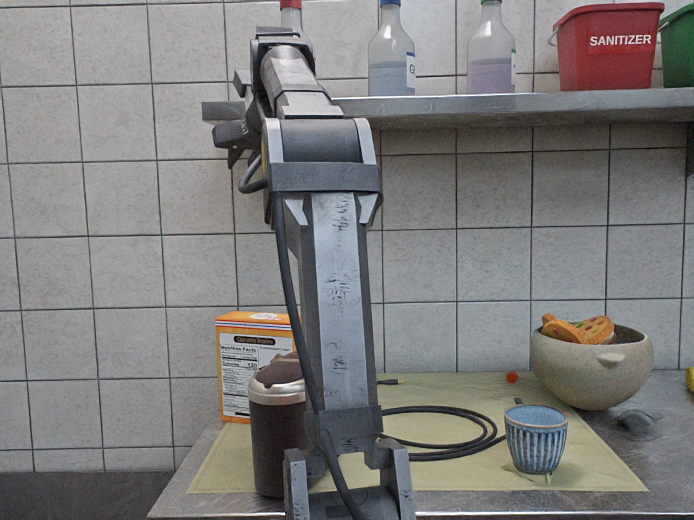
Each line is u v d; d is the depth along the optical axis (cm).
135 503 133.2
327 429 39.5
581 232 125.1
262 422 75.8
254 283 127.9
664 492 77.1
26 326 130.0
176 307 129.2
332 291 41.6
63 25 122.7
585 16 101.6
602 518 72.9
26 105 124.7
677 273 125.6
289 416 75.3
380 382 120.1
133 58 123.1
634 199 124.1
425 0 120.6
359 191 43.5
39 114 124.8
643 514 72.8
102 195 126.4
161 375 130.6
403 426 99.6
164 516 74.3
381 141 124.0
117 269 128.2
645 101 98.2
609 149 123.4
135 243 127.5
